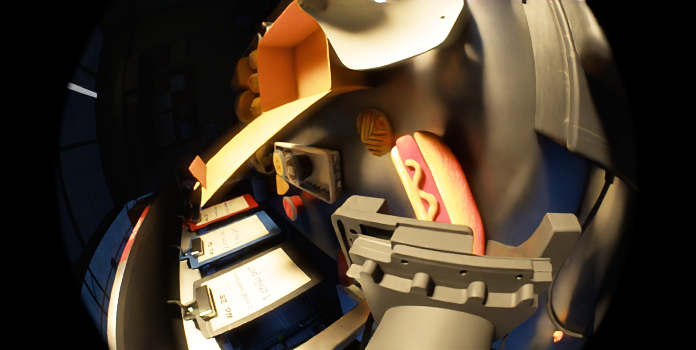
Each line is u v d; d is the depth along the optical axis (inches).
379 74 7.42
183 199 22.15
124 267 2.86
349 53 4.76
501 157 4.73
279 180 17.71
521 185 4.31
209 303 5.43
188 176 64.79
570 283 2.20
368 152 9.30
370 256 2.50
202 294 5.78
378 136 7.84
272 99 11.83
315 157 12.82
